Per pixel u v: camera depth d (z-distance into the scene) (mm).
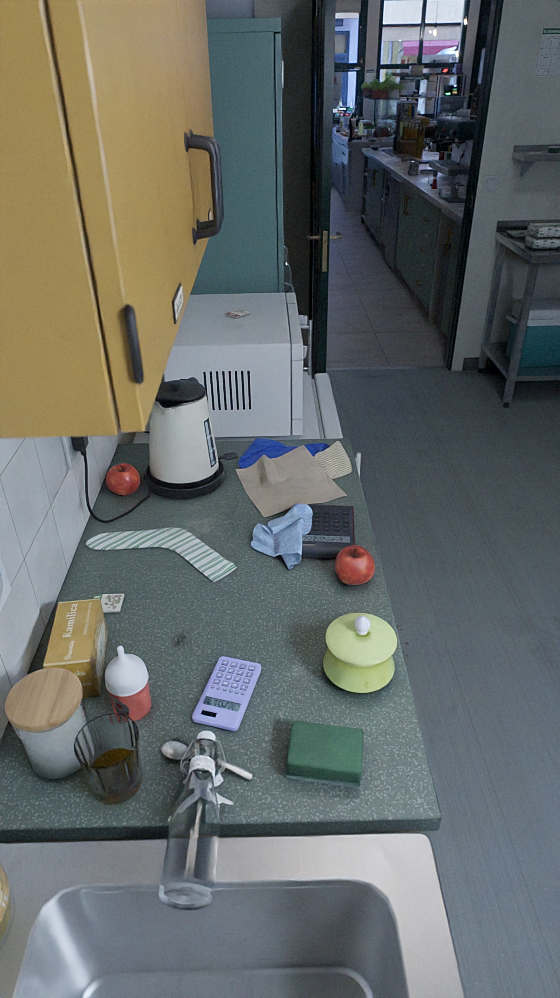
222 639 1051
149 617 1097
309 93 3420
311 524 1281
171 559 1229
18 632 965
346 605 1113
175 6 734
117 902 751
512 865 1611
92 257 423
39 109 375
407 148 7207
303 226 3789
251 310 1812
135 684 880
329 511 1328
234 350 1587
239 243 1948
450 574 2552
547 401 3874
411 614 2367
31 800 821
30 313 441
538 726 1951
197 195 921
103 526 1325
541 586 2482
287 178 3646
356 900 754
